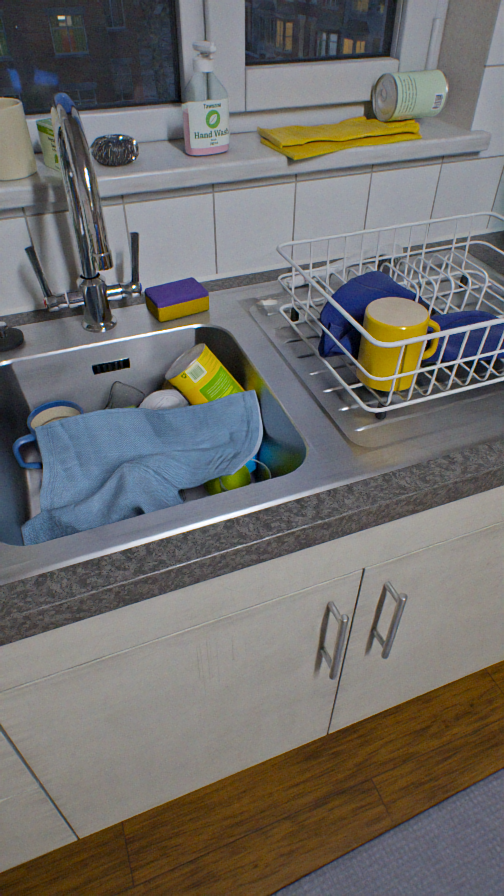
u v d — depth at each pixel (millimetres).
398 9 1001
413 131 1001
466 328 672
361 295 786
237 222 992
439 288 1021
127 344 888
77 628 635
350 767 1255
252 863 1125
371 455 683
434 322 746
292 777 1240
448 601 963
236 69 941
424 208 1114
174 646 733
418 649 1050
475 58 996
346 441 702
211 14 881
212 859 1130
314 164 947
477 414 752
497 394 785
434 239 1166
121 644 686
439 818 1177
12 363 838
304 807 1198
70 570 561
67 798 901
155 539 590
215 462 788
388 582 834
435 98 1009
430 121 1097
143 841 1152
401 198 1081
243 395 817
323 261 1096
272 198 988
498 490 787
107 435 835
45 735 755
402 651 1028
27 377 859
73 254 924
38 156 920
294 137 946
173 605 675
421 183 1077
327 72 995
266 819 1181
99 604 558
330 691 1022
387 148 977
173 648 735
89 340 876
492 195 1154
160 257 981
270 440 814
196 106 867
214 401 816
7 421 867
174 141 988
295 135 959
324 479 651
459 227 1174
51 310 860
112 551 577
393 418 741
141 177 861
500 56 978
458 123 1070
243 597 720
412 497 644
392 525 743
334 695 1041
